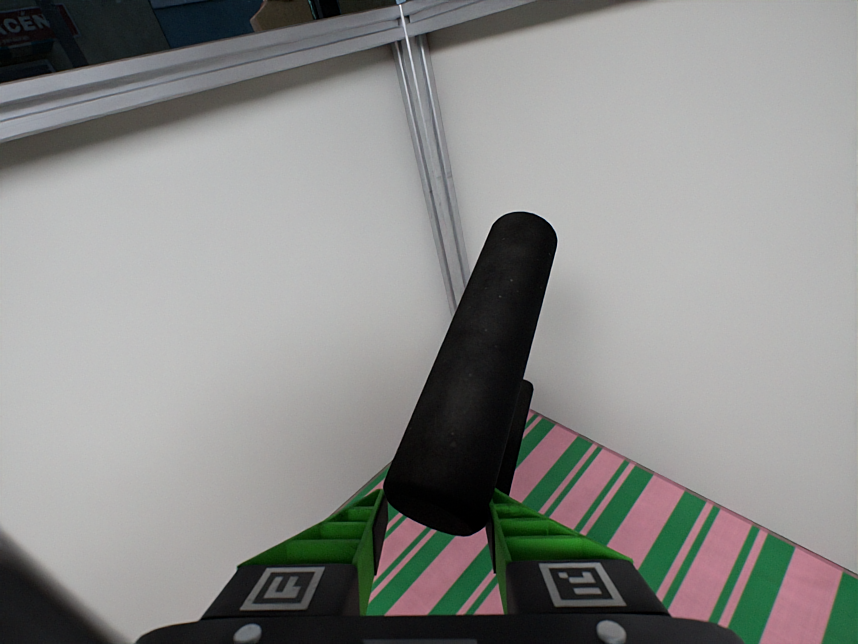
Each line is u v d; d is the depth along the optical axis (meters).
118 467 0.402
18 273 0.317
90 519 0.398
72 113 0.291
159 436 0.419
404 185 0.532
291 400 0.510
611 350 0.500
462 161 0.517
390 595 0.501
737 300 0.368
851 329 0.319
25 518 0.364
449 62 0.457
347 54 0.437
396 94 0.488
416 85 0.469
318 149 0.445
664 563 0.465
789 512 0.439
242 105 0.386
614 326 0.479
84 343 0.357
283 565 0.131
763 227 0.326
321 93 0.431
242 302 0.437
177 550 0.466
